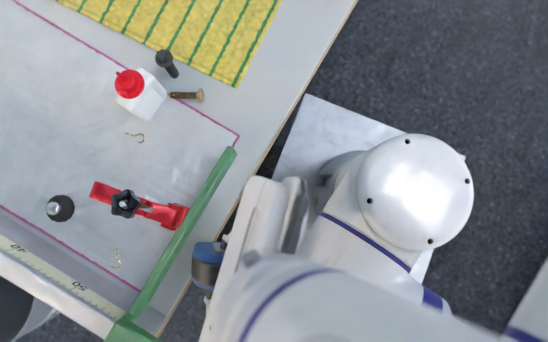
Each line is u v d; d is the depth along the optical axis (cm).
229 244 29.9
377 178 42.8
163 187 52.5
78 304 41.4
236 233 29.2
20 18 54.6
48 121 53.3
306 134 72.0
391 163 42.9
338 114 72.4
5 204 52.2
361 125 72.2
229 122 53.4
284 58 54.3
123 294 49.5
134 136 52.7
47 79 53.8
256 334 14.7
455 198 42.6
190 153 52.9
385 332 10.9
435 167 42.9
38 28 54.5
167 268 45.3
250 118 53.5
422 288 45.2
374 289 14.5
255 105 53.6
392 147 43.1
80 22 54.7
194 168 52.7
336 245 44.6
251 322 15.6
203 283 33.0
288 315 14.1
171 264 46.5
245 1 54.6
